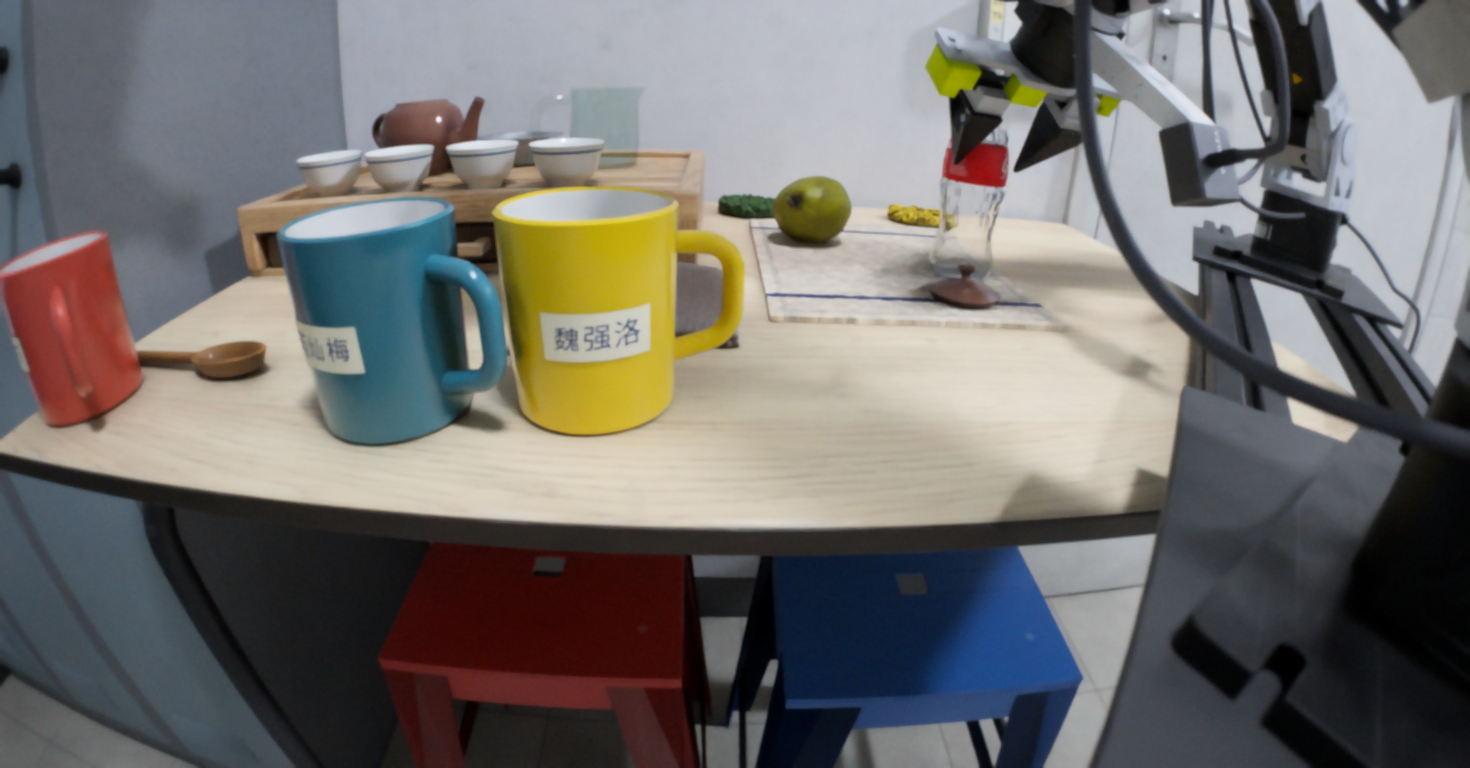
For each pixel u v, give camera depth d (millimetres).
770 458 253
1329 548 116
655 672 452
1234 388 233
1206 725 88
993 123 378
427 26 639
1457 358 89
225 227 483
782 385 312
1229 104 688
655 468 244
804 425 278
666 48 667
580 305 234
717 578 1016
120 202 345
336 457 236
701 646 770
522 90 681
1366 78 648
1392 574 92
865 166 734
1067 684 439
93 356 235
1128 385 324
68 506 392
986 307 415
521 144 593
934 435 273
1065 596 1091
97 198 320
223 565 476
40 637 508
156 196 386
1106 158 717
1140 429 279
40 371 211
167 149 390
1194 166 259
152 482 206
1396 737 64
